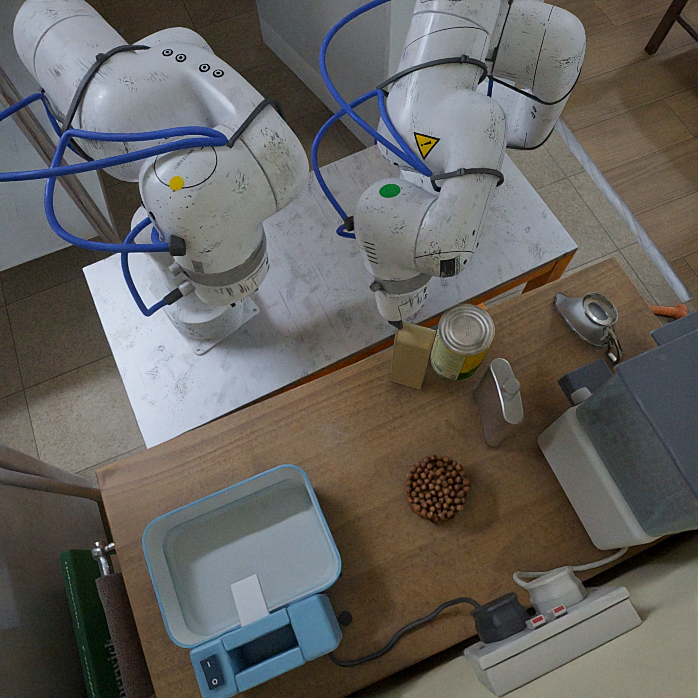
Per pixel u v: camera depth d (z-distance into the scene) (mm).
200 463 817
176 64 426
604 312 827
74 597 979
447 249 536
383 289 620
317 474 805
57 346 1735
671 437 513
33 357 1724
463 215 525
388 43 1502
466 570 751
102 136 412
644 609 534
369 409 838
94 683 927
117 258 1034
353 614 736
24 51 467
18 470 1187
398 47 1528
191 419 916
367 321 970
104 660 962
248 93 416
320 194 1071
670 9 1934
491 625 519
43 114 1787
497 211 1043
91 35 445
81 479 1476
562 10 583
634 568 769
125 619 863
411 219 541
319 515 725
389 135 550
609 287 899
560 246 1011
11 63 1881
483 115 513
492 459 805
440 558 758
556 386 841
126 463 820
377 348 986
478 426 823
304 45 1917
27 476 959
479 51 530
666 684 338
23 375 1703
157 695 708
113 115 416
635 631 478
